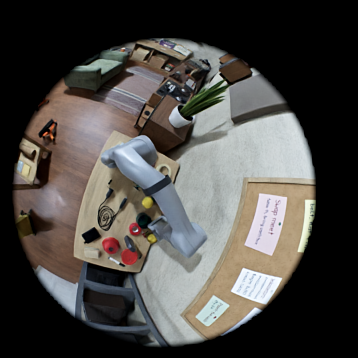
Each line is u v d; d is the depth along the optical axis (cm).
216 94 33.5
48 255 77.9
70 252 101.4
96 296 38.1
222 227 33.8
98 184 54.2
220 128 51.3
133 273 79.4
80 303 21.8
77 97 84.4
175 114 56.4
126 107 126.3
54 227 91.1
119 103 120.3
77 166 107.1
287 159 16.2
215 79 77.0
